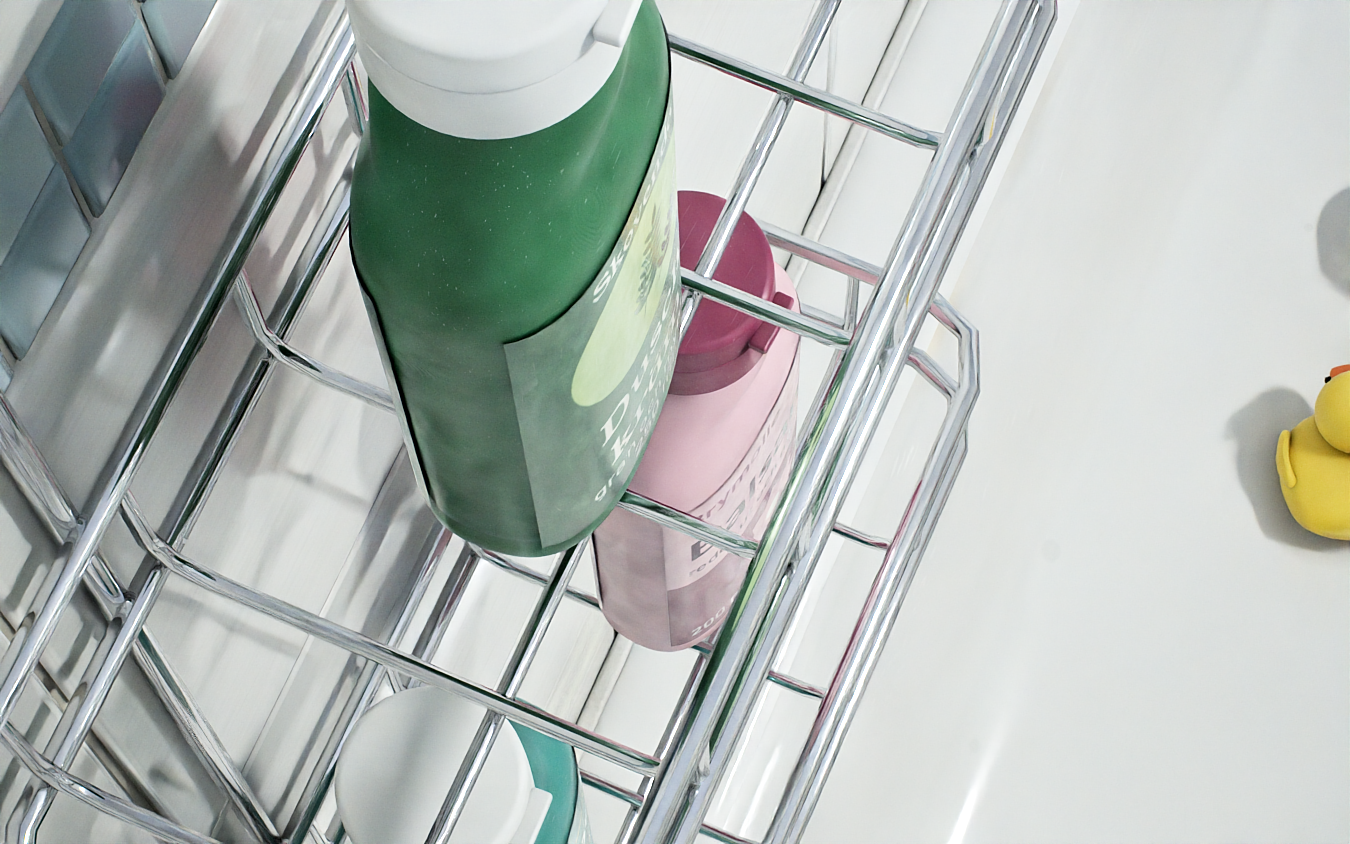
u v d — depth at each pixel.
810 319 0.595
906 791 1.569
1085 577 1.640
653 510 0.582
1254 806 1.604
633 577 0.773
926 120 1.280
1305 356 1.685
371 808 0.617
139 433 0.540
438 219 0.455
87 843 0.638
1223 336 1.687
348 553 0.752
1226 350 1.685
